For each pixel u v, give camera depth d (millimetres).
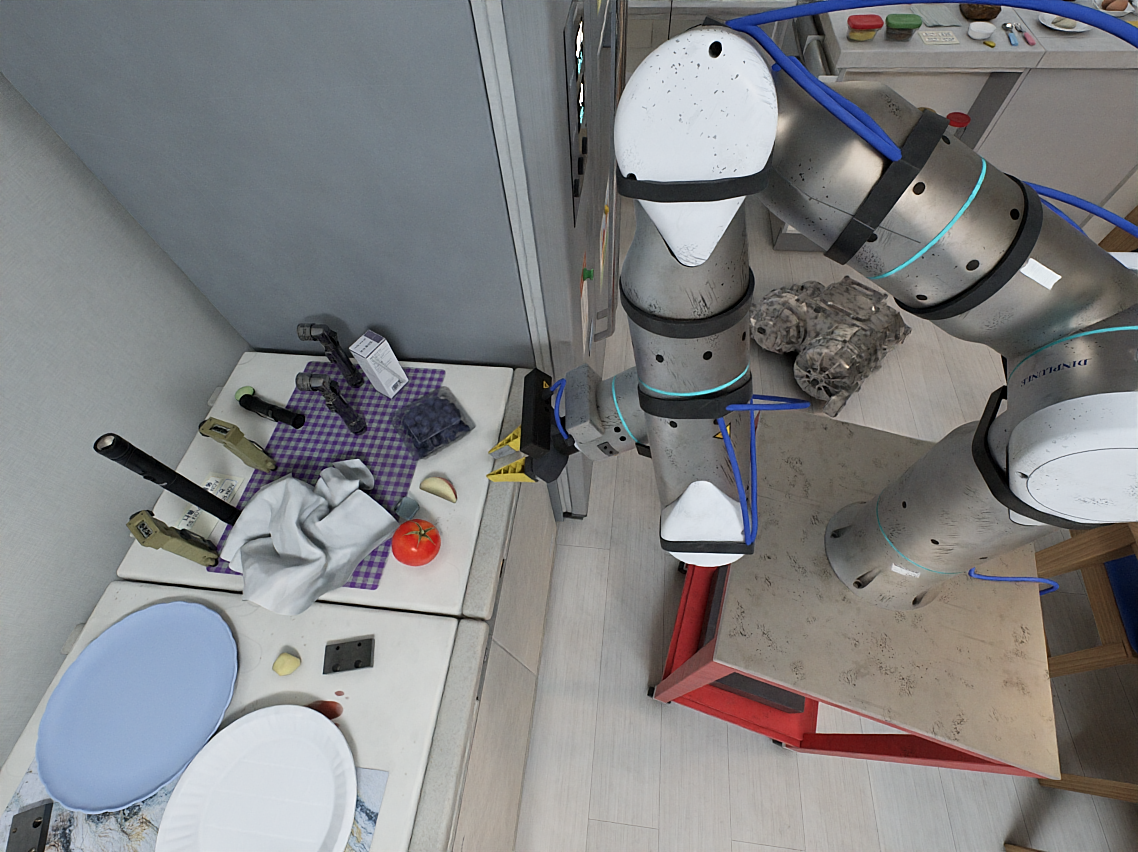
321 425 886
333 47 550
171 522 805
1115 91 1718
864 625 659
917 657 637
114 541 847
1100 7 1752
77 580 793
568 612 1621
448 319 910
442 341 966
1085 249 359
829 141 343
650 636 1572
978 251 355
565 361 976
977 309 381
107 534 835
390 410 896
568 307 850
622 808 1351
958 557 531
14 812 612
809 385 1884
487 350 974
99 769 627
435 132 618
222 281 891
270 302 925
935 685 620
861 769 1371
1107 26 263
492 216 712
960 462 466
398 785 609
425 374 935
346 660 676
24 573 721
